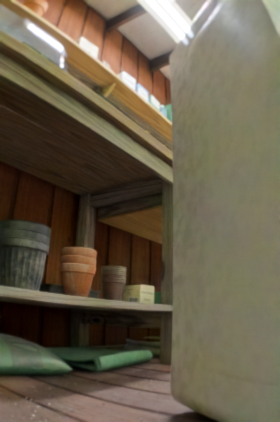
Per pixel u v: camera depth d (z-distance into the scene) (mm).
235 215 438
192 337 504
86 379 830
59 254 1585
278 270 340
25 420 418
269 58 384
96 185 1596
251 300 377
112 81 1877
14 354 760
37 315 1408
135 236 2135
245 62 442
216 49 533
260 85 404
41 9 1400
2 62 722
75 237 1694
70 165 1387
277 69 368
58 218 1618
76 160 1341
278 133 365
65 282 991
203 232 516
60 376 837
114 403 607
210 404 415
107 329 1769
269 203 371
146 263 2188
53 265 1541
